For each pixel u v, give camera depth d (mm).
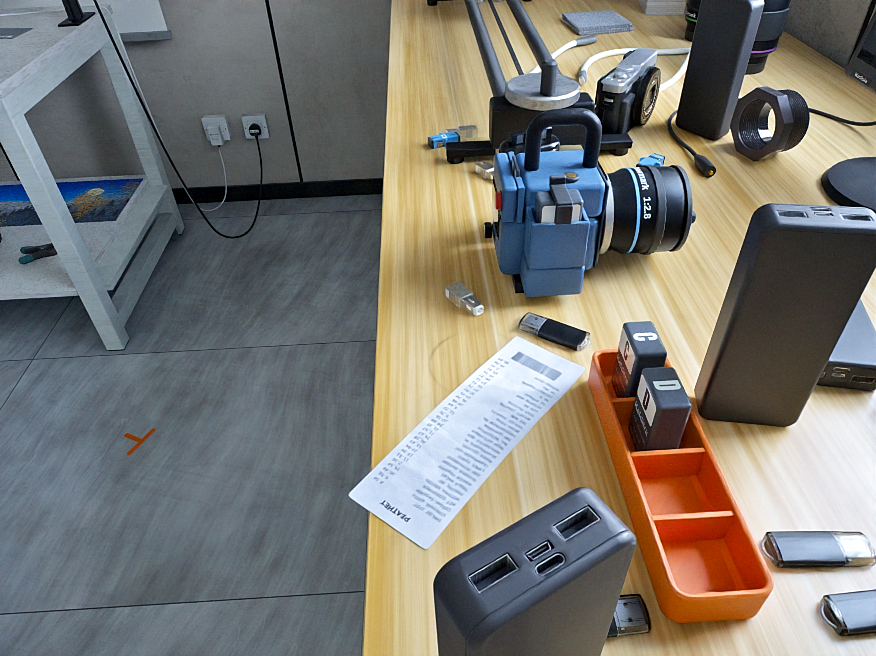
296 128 2286
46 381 1718
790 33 961
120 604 1234
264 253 2168
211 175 2388
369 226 2283
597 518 176
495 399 393
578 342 423
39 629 1201
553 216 419
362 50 2122
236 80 2165
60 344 1834
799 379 344
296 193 2442
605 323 447
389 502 339
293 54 2119
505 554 168
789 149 625
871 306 453
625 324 363
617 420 345
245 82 2171
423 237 540
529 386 401
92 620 1211
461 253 520
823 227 286
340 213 2360
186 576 1274
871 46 551
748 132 642
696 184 597
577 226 419
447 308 465
